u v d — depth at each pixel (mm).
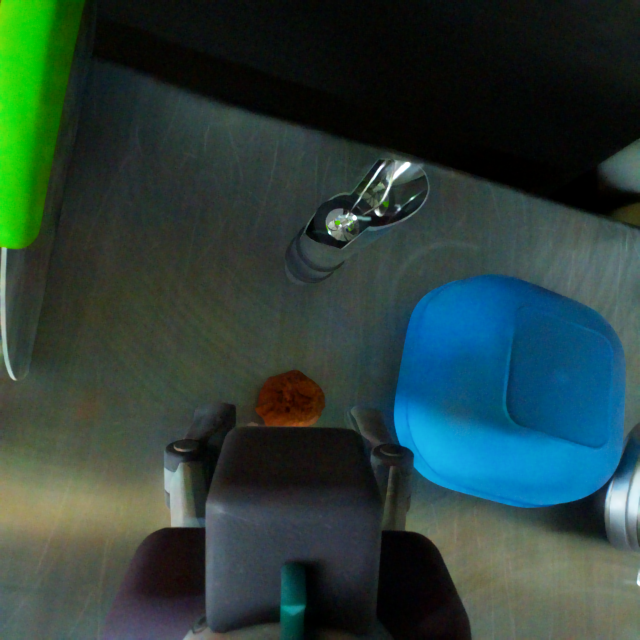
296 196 265
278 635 74
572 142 492
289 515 72
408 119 485
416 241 281
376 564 75
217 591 74
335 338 253
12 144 119
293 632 72
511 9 371
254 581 74
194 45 429
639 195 582
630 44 388
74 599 196
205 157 254
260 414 229
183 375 227
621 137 479
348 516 73
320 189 270
